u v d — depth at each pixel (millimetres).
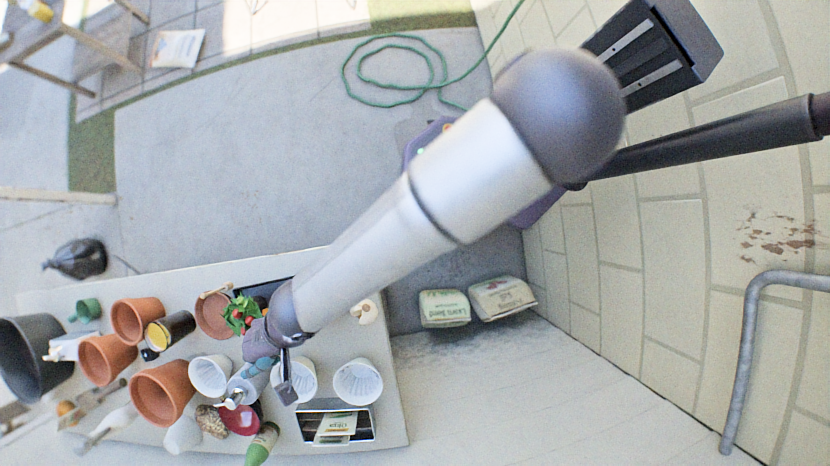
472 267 1427
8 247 1252
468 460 562
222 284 563
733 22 281
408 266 233
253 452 488
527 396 756
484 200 181
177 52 1238
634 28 256
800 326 247
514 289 1208
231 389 494
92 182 1300
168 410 504
